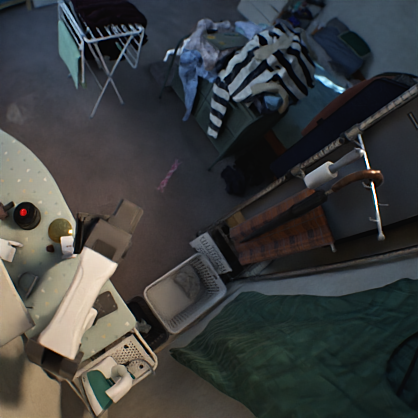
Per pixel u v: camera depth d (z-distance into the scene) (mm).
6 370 431
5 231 680
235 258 1771
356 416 273
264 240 1143
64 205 788
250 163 2063
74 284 364
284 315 779
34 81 1685
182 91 1908
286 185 982
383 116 542
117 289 1544
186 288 1668
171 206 1860
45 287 689
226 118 1719
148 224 1754
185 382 840
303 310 718
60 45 1382
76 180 1635
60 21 1233
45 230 739
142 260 1665
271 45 1224
